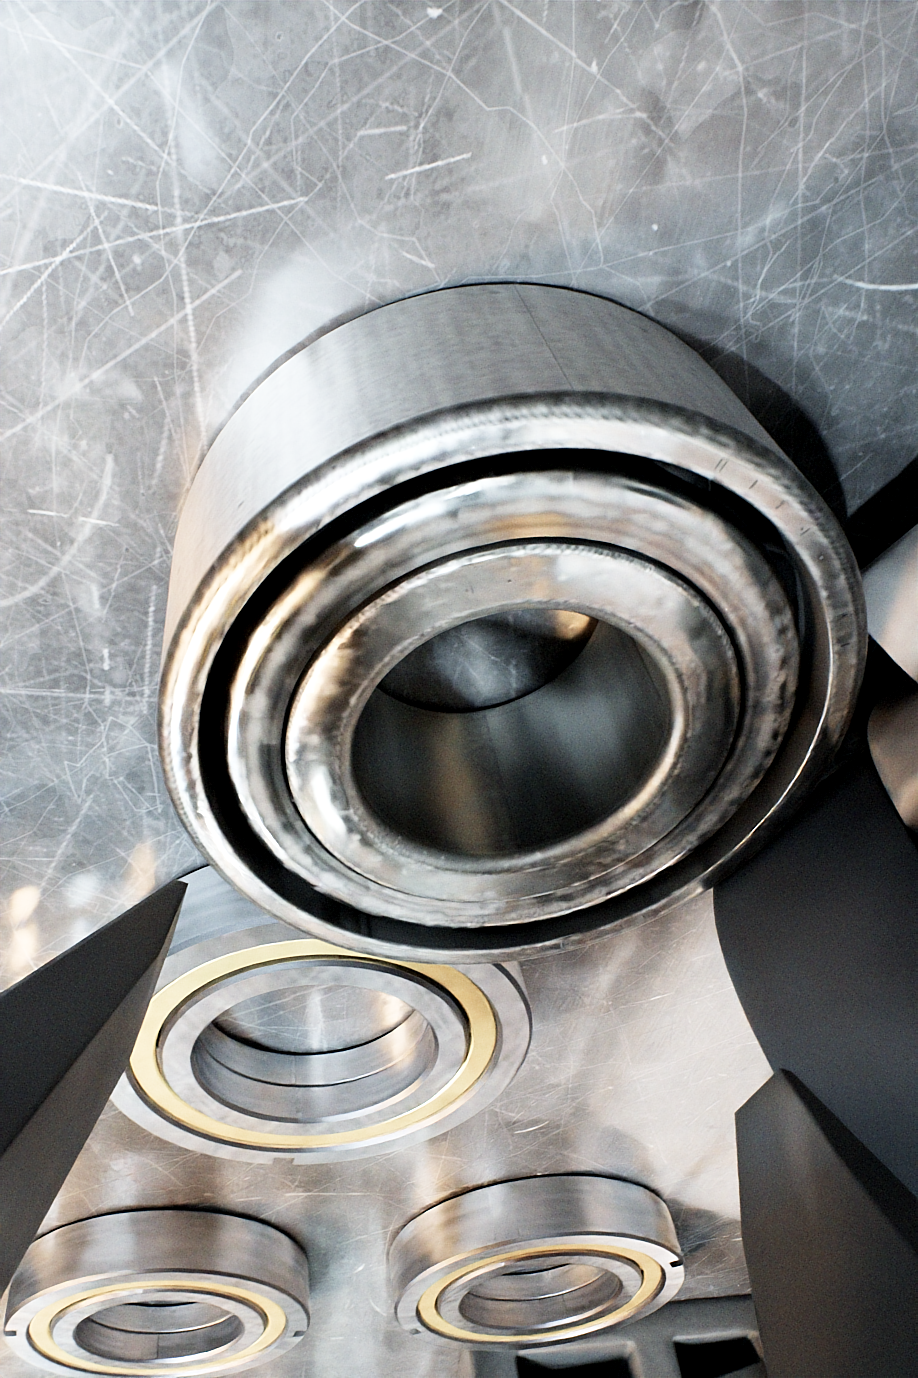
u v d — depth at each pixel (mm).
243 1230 356
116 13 126
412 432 122
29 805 216
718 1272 437
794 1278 106
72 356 154
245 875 173
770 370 165
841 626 147
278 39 130
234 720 151
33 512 171
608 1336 446
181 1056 248
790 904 167
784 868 174
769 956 166
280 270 148
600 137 140
